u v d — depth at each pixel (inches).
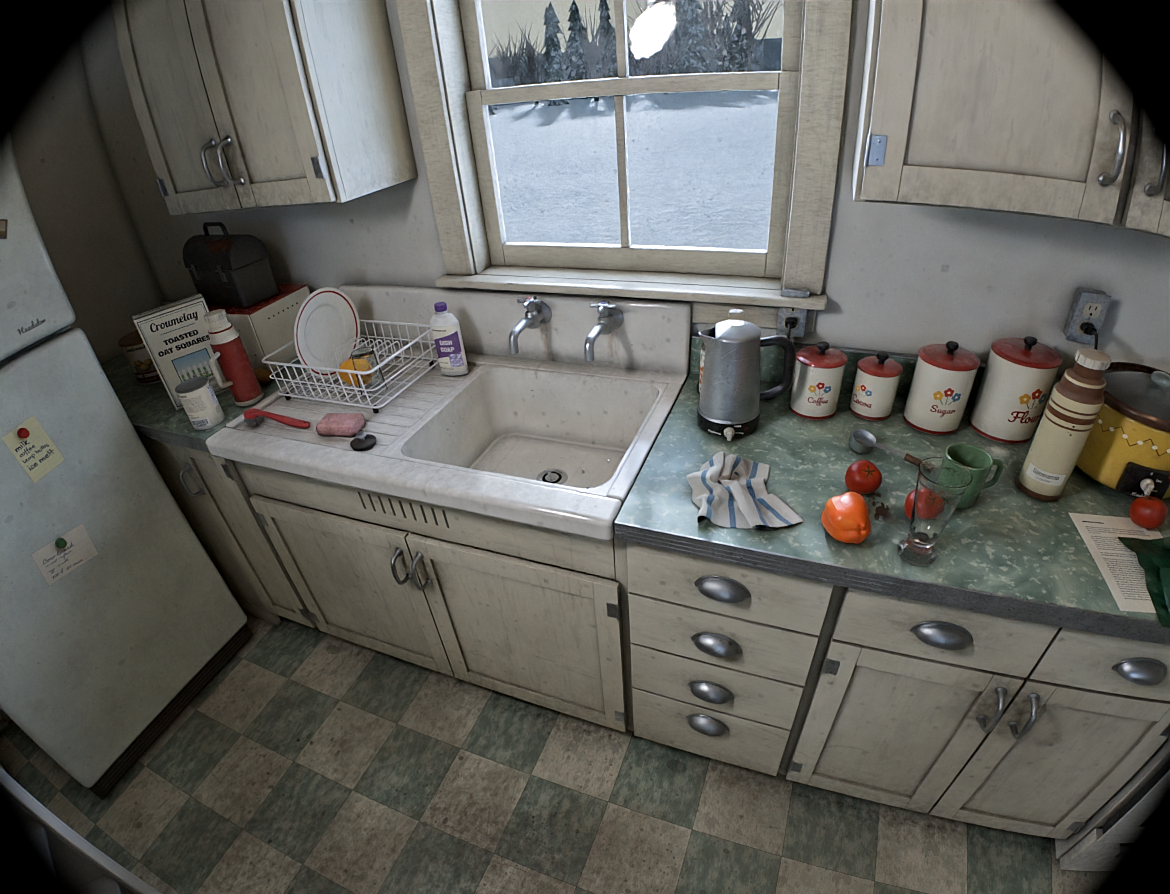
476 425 62.74
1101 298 40.08
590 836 56.19
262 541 66.01
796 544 37.95
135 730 62.09
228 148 48.78
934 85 29.36
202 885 52.66
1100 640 32.91
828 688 44.74
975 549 36.07
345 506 56.20
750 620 43.86
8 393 45.76
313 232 66.71
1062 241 40.42
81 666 55.43
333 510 57.45
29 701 49.90
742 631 44.49
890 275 47.19
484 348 65.76
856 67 39.43
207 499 65.51
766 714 49.63
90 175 69.85
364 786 61.76
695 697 51.94
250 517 63.73
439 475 47.10
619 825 56.88
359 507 55.37
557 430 65.03
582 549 46.93
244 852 55.75
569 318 59.48
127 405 64.39
